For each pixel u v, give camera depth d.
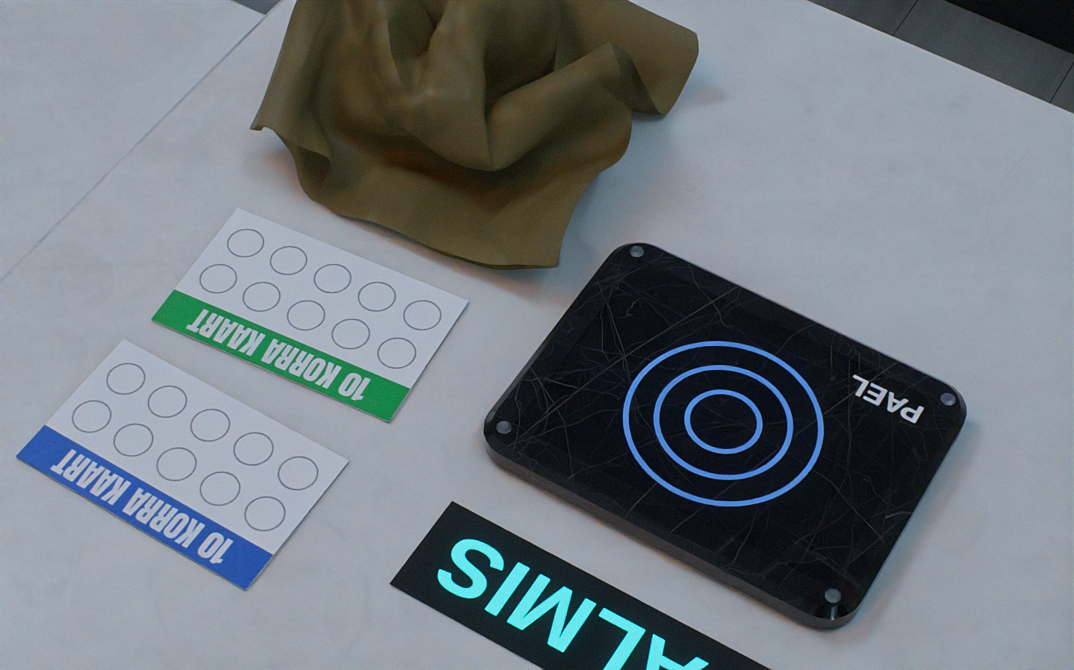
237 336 0.623
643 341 0.612
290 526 0.580
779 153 0.679
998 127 0.689
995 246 0.655
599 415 0.595
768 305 0.622
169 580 0.570
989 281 0.646
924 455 0.588
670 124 0.686
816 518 0.574
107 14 0.927
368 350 0.621
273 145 0.676
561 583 0.571
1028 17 1.980
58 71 0.903
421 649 0.558
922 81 0.702
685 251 0.651
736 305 0.622
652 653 0.558
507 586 0.570
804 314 0.636
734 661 0.557
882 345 0.628
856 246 0.654
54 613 0.562
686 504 0.576
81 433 0.599
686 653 0.558
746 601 0.570
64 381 0.612
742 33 0.715
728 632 0.563
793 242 0.654
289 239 0.648
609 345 0.611
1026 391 0.618
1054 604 0.571
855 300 0.640
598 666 0.555
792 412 0.597
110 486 0.587
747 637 0.562
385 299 0.634
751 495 0.578
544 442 0.588
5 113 0.886
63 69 0.903
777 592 0.560
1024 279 0.647
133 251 0.645
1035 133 0.688
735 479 0.582
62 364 0.616
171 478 0.590
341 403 0.610
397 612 0.565
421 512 0.586
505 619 0.564
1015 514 0.590
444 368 0.619
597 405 0.597
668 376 0.604
